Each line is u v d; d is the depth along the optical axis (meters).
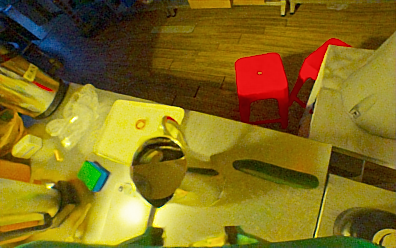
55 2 2.214
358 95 0.426
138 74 1.954
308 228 0.352
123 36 2.412
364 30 1.317
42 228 0.453
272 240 0.365
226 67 1.607
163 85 1.762
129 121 0.630
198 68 1.706
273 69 0.936
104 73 2.191
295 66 1.394
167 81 1.766
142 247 0.090
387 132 0.401
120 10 2.445
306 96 1.269
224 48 1.707
